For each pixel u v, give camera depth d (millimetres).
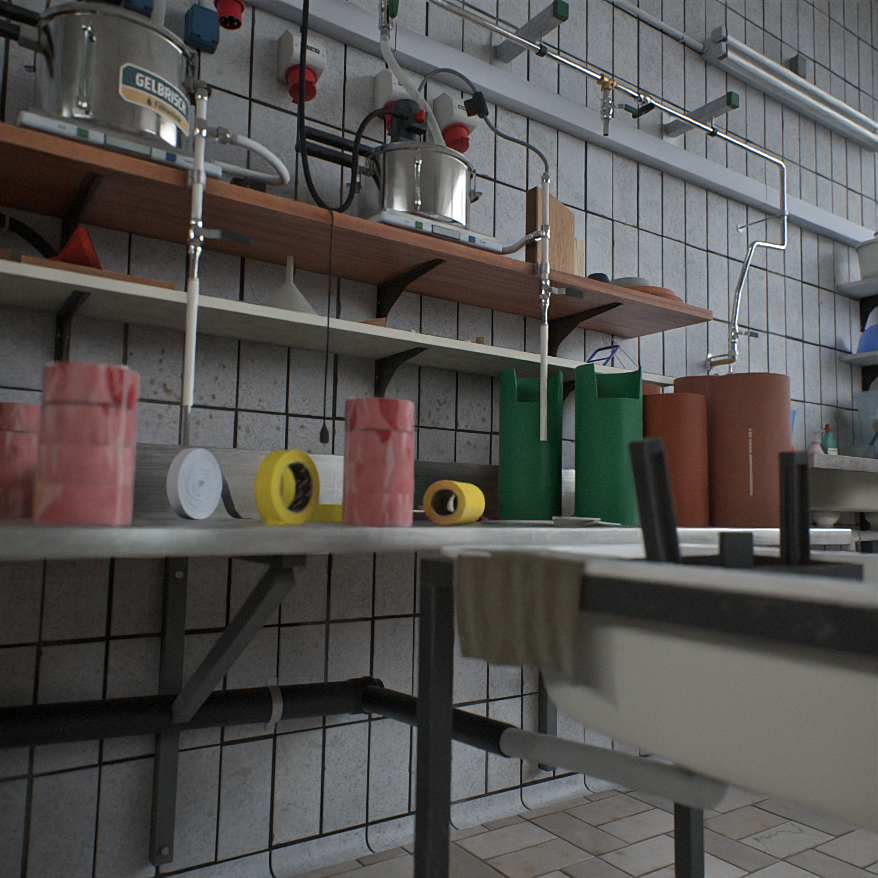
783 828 2043
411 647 1989
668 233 2692
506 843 1911
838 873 1795
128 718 1491
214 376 1737
